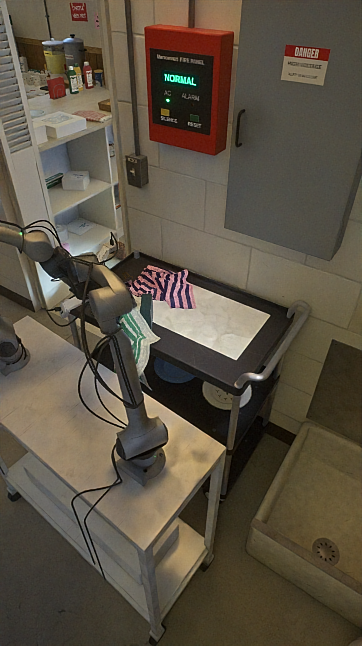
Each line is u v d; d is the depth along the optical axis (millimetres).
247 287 1637
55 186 3111
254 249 1517
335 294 1434
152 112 1344
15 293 2790
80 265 955
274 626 1501
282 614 1529
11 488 1767
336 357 1583
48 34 4540
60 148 3145
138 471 1003
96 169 3152
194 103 1247
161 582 1410
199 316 1511
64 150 3184
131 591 1390
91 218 3505
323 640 1472
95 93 3397
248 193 1285
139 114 1466
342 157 1076
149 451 1001
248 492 1873
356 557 1629
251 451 1835
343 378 1622
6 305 2846
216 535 1734
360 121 1007
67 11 4255
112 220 3373
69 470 1032
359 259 1315
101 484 1006
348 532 1699
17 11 4597
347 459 1821
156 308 1543
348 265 1347
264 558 1613
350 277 1367
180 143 1354
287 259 1462
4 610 1532
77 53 3999
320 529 1707
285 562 1531
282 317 1511
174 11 1204
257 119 1142
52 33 4504
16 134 2115
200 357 1359
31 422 1136
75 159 3217
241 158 1233
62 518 1567
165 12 1220
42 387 1228
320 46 967
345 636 1481
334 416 1767
